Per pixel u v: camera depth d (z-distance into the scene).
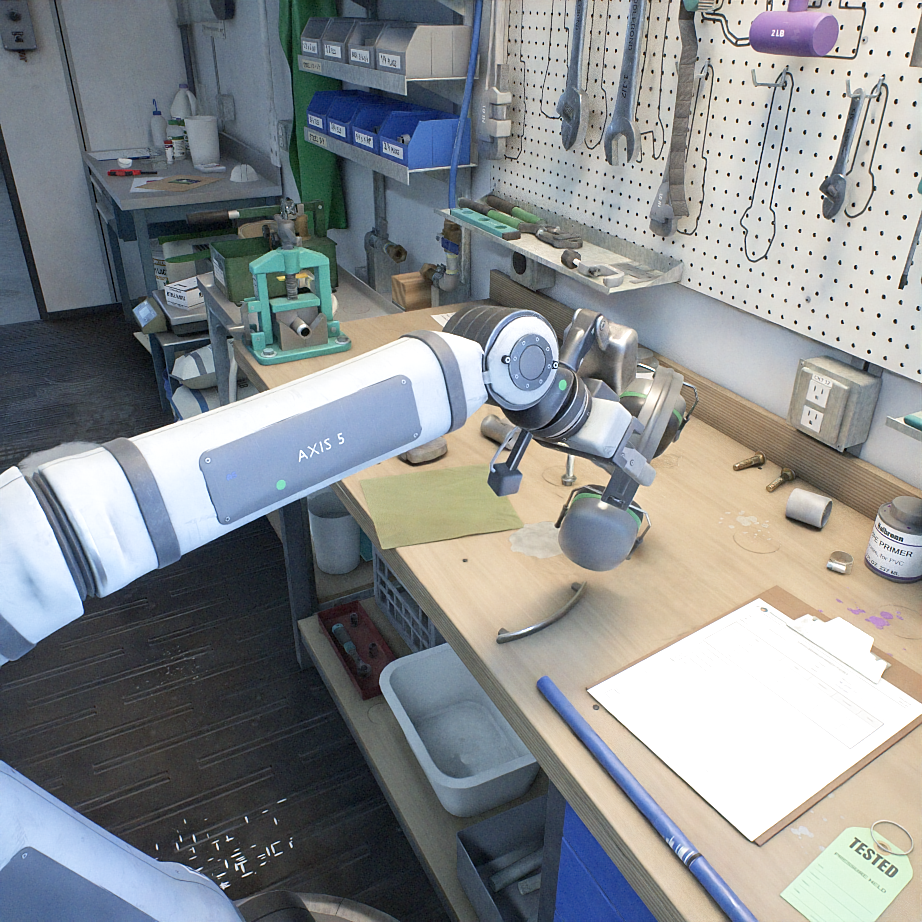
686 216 1.360
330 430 0.597
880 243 1.064
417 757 1.689
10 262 5.370
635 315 1.574
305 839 1.741
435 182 2.179
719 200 1.289
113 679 2.139
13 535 0.481
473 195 2.017
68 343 4.156
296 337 1.672
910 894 0.690
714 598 1.025
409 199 2.344
